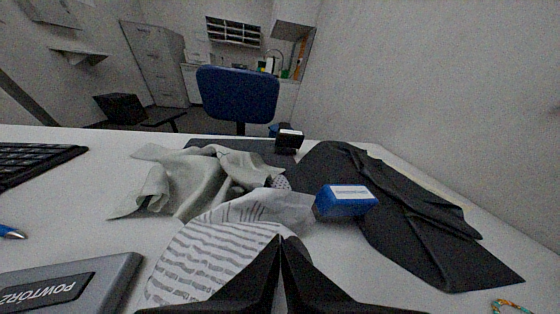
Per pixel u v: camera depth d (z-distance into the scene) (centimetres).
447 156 32.9
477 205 27.7
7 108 107.8
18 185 19.7
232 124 214.8
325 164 34.1
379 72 52.8
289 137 30.8
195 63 223.5
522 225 23.4
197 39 230.6
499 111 26.4
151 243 15.5
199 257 8.8
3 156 22.0
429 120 36.7
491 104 27.3
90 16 142.3
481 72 28.8
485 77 28.3
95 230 16.0
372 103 54.9
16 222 15.7
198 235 9.9
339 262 16.1
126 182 22.4
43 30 112.0
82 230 15.8
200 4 204.4
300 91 143.3
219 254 9.0
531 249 20.6
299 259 6.4
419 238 19.5
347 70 71.5
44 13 106.3
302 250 10.3
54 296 10.0
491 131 27.1
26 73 105.3
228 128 199.3
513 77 25.2
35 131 31.7
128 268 12.3
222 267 8.4
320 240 18.0
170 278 8.0
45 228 15.6
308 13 110.7
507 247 20.4
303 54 139.9
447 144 33.0
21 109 109.3
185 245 9.4
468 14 31.2
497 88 26.8
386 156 42.3
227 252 9.1
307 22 114.5
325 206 17.0
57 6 112.8
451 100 32.9
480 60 29.1
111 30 163.4
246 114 85.0
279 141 31.7
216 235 10.0
